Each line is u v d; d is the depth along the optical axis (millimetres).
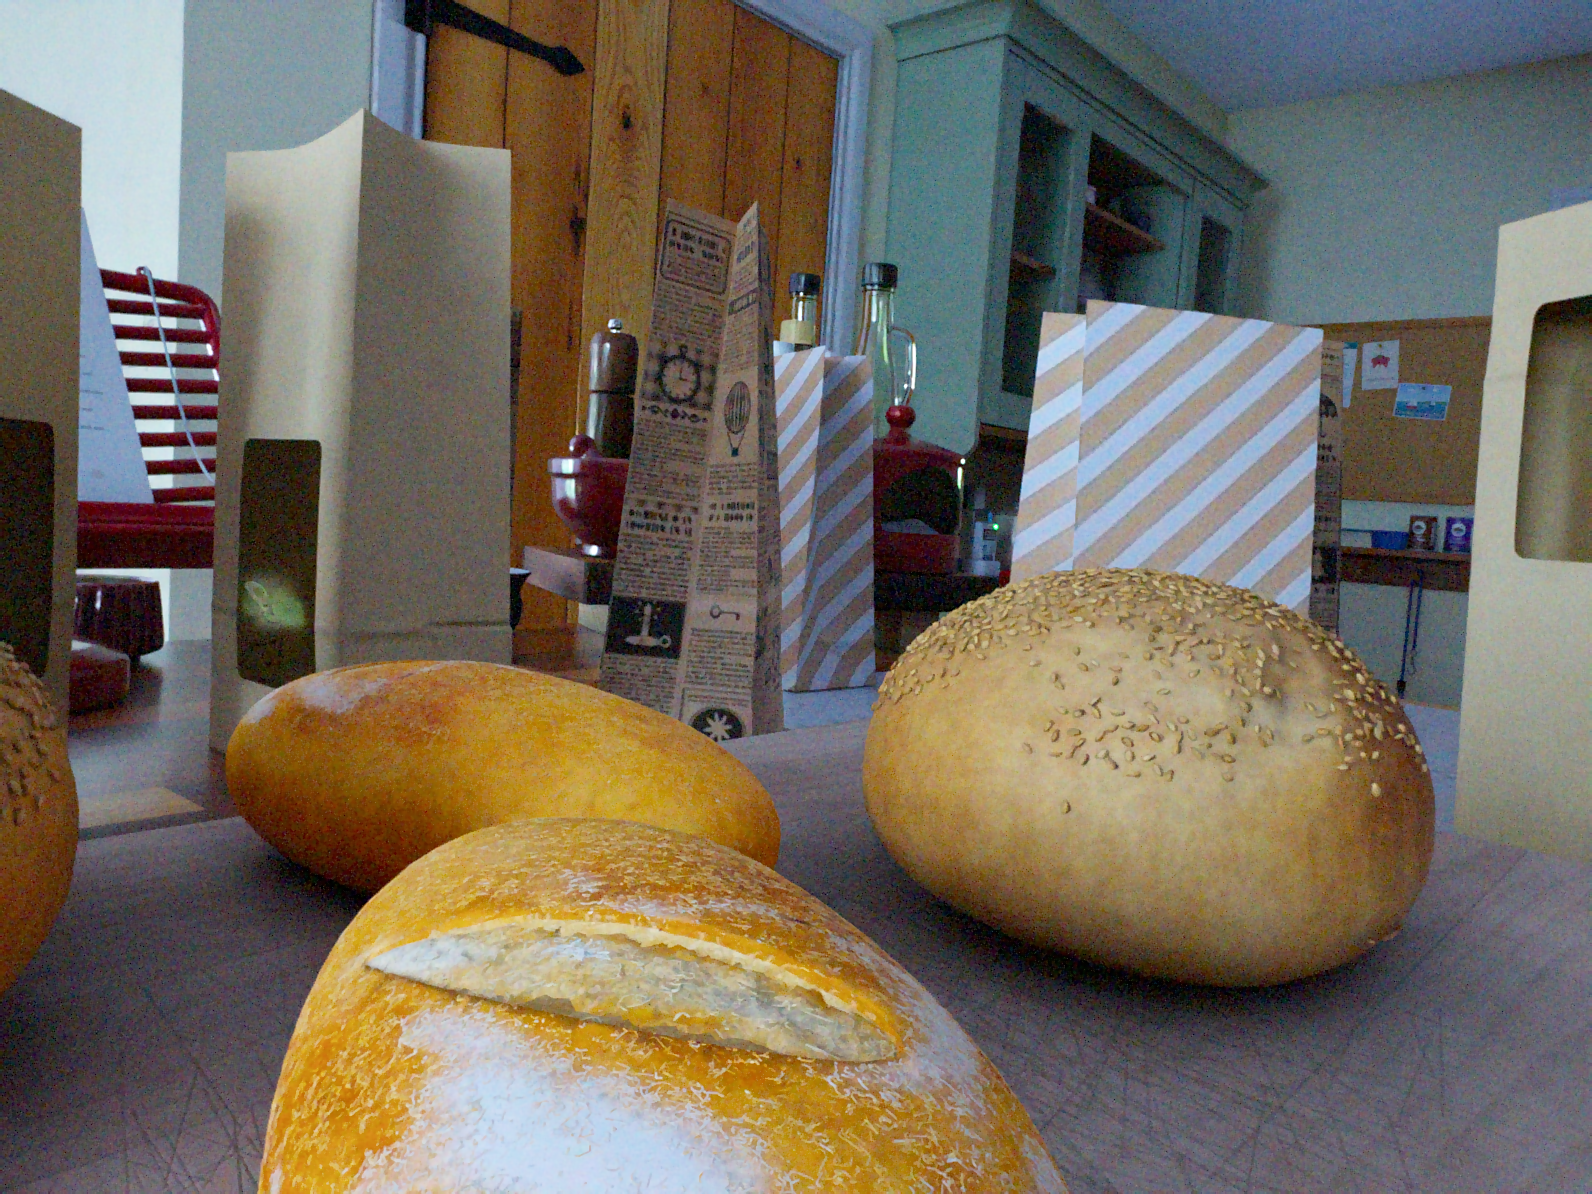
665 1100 81
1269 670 206
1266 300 3855
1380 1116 171
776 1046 89
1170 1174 152
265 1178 97
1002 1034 190
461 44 1702
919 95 2465
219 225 1468
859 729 446
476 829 205
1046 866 199
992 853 205
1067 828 197
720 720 549
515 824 151
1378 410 3620
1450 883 293
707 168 2105
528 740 213
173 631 1475
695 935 104
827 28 2292
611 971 98
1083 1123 163
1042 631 217
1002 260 2404
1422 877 211
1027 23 2354
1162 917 193
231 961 198
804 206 2319
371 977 109
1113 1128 162
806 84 2287
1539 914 272
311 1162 89
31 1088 154
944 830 212
